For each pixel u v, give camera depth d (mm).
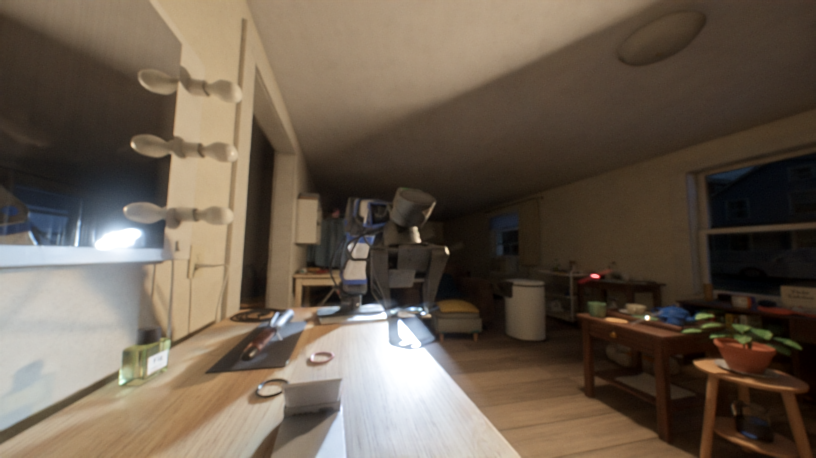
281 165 2009
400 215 376
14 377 320
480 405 1340
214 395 352
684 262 2233
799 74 1344
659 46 1074
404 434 280
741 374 947
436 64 1303
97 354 430
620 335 1279
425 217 383
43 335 350
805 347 1426
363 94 1555
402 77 1401
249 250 2819
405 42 1169
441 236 7604
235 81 920
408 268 354
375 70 1350
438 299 2665
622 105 1638
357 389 372
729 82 1412
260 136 2133
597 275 2751
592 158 2528
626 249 2707
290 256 1981
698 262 2206
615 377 1388
